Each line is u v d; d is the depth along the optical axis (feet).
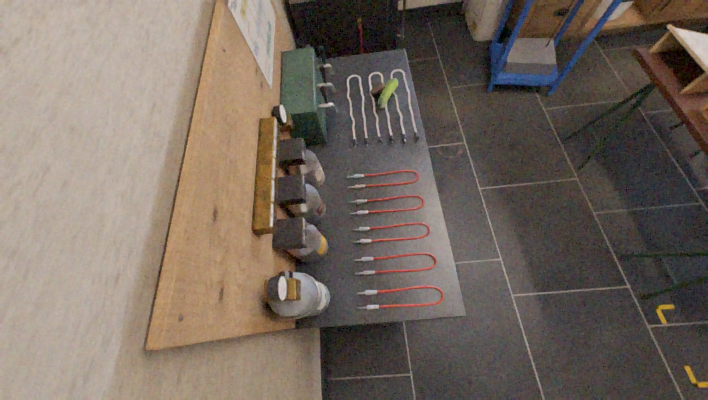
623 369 4.721
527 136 6.749
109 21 1.466
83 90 1.283
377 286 3.190
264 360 2.754
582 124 6.736
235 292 1.939
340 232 3.499
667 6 6.979
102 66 1.394
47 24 1.165
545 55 6.683
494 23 7.649
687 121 3.835
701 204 5.700
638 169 6.135
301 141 3.179
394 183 3.685
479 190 6.303
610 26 7.388
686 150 6.207
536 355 4.922
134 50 1.609
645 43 7.572
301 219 2.781
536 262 5.554
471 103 7.319
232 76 2.309
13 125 1.010
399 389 4.914
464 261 5.698
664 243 5.466
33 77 1.091
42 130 1.100
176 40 2.003
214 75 2.020
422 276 3.186
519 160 6.507
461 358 5.014
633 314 5.031
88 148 1.273
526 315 5.191
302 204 3.088
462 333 5.173
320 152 4.027
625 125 6.611
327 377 5.054
